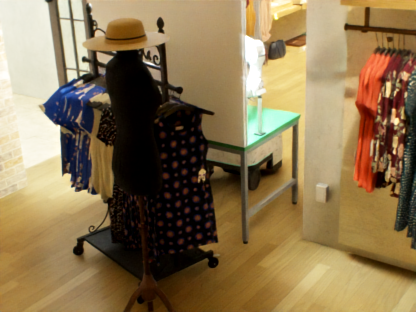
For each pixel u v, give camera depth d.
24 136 6.636
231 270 4.173
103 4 4.450
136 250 3.989
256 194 5.178
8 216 5.002
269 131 4.418
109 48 2.908
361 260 4.219
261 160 5.208
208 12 3.964
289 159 5.803
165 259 4.092
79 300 3.937
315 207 4.347
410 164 3.240
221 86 4.101
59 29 6.328
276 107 7.159
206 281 4.069
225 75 4.053
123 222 3.934
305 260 4.247
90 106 3.835
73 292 4.018
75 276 4.184
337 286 3.961
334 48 3.867
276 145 5.395
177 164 3.602
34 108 7.485
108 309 3.840
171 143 3.538
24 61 7.779
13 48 7.814
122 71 2.996
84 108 3.890
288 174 5.507
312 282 4.011
